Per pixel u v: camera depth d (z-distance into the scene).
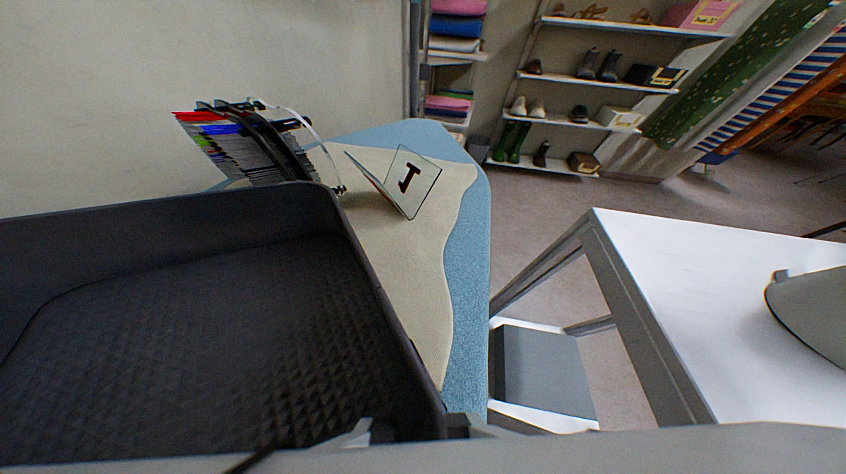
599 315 1.063
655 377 0.192
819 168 3.004
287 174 0.206
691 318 0.205
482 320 0.180
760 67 1.163
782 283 0.237
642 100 1.649
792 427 0.051
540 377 0.647
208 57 0.321
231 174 0.261
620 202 1.899
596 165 1.861
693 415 0.159
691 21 1.129
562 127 1.918
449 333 0.168
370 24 0.706
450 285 0.202
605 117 1.649
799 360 0.183
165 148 0.301
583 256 1.362
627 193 2.034
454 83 1.735
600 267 0.291
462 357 0.157
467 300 0.192
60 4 0.204
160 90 0.282
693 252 0.277
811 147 3.843
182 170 0.326
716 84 1.346
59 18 0.205
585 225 0.343
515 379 0.638
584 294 1.149
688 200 2.020
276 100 0.447
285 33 0.429
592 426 0.641
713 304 0.219
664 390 0.183
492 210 1.663
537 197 1.858
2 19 0.182
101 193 0.256
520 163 2.015
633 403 0.803
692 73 1.495
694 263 0.262
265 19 0.386
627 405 0.797
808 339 0.193
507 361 0.673
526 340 0.725
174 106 0.299
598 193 1.992
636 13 1.315
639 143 1.925
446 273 0.212
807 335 0.194
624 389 0.835
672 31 1.161
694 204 1.972
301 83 0.498
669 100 1.638
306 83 0.512
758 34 1.187
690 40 1.357
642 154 2.000
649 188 2.147
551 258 0.419
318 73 0.541
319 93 0.562
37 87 0.203
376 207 0.283
